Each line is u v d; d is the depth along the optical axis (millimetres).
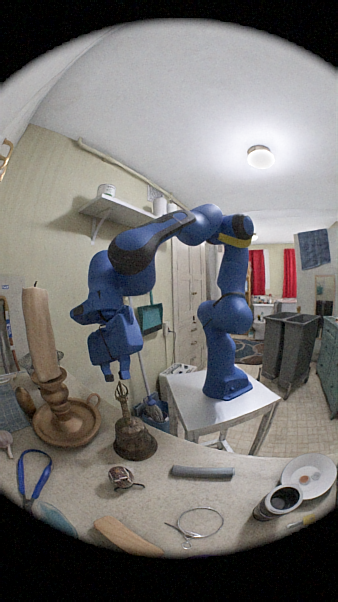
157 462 208
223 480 152
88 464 167
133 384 1154
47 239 643
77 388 445
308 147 623
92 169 809
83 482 116
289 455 604
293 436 783
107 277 378
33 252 583
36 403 300
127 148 848
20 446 124
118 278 404
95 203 720
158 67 245
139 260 319
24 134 334
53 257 683
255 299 3853
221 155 955
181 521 64
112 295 360
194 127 687
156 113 563
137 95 413
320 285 1900
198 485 147
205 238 509
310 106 286
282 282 3686
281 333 1569
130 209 855
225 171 1163
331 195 1102
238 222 520
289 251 3475
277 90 281
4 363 384
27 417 228
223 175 1228
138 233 330
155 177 1272
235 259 602
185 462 209
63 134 544
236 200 1705
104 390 913
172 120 627
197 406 536
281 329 1564
